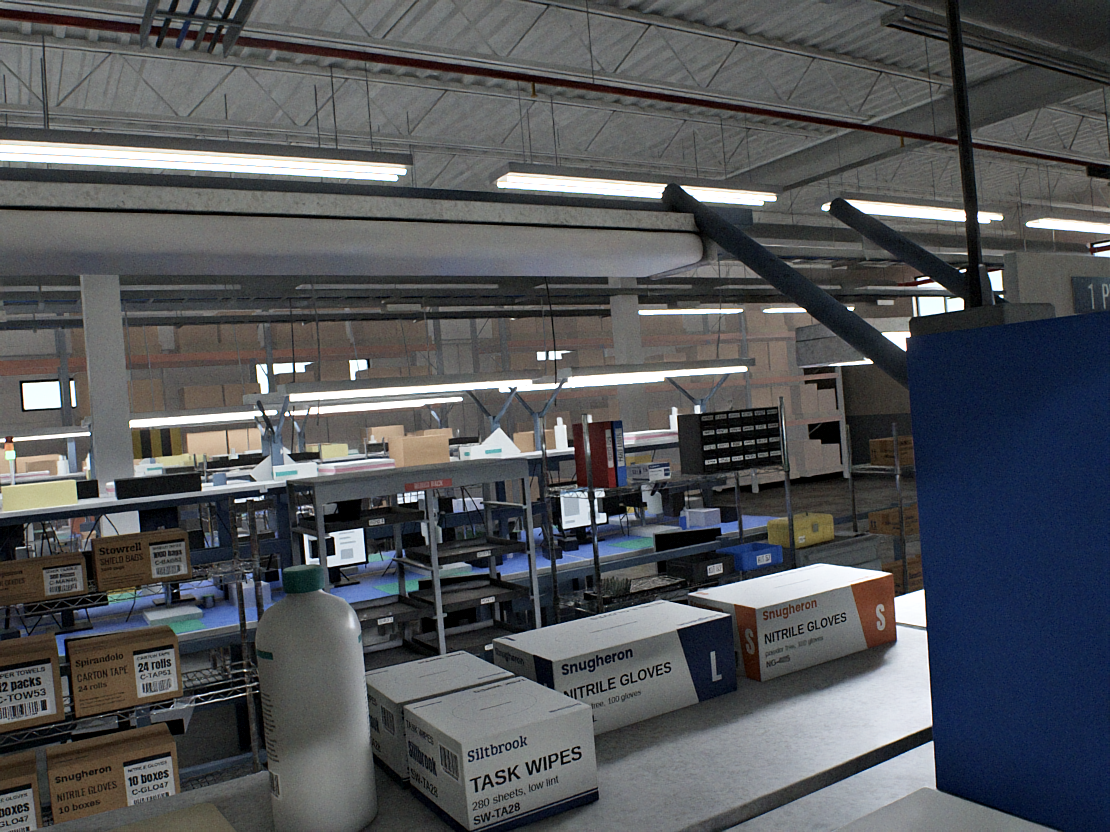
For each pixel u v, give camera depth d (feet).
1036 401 1.638
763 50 23.430
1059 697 1.636
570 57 22.993
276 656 2.279
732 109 18.219
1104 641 1.558
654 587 13.506
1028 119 31.374
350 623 2.368
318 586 2.380
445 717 2.428
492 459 12.780
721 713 3.021
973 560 1.774
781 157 27.650
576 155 25.912
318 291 28.460
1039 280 21.615
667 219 3.894
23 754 9.791
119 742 10.010
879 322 4.597
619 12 20.104
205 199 2.898
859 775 1.985
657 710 3.048
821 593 3.480
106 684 9.594
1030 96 20.775
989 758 1.769
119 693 9.656
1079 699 1.603
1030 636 1.679
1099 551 1.557
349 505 11.680
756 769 2.538
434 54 17.799
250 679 11.356
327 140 27.517
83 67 20.617
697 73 24.737
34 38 18.678
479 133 28.846
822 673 3.349
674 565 14.332
